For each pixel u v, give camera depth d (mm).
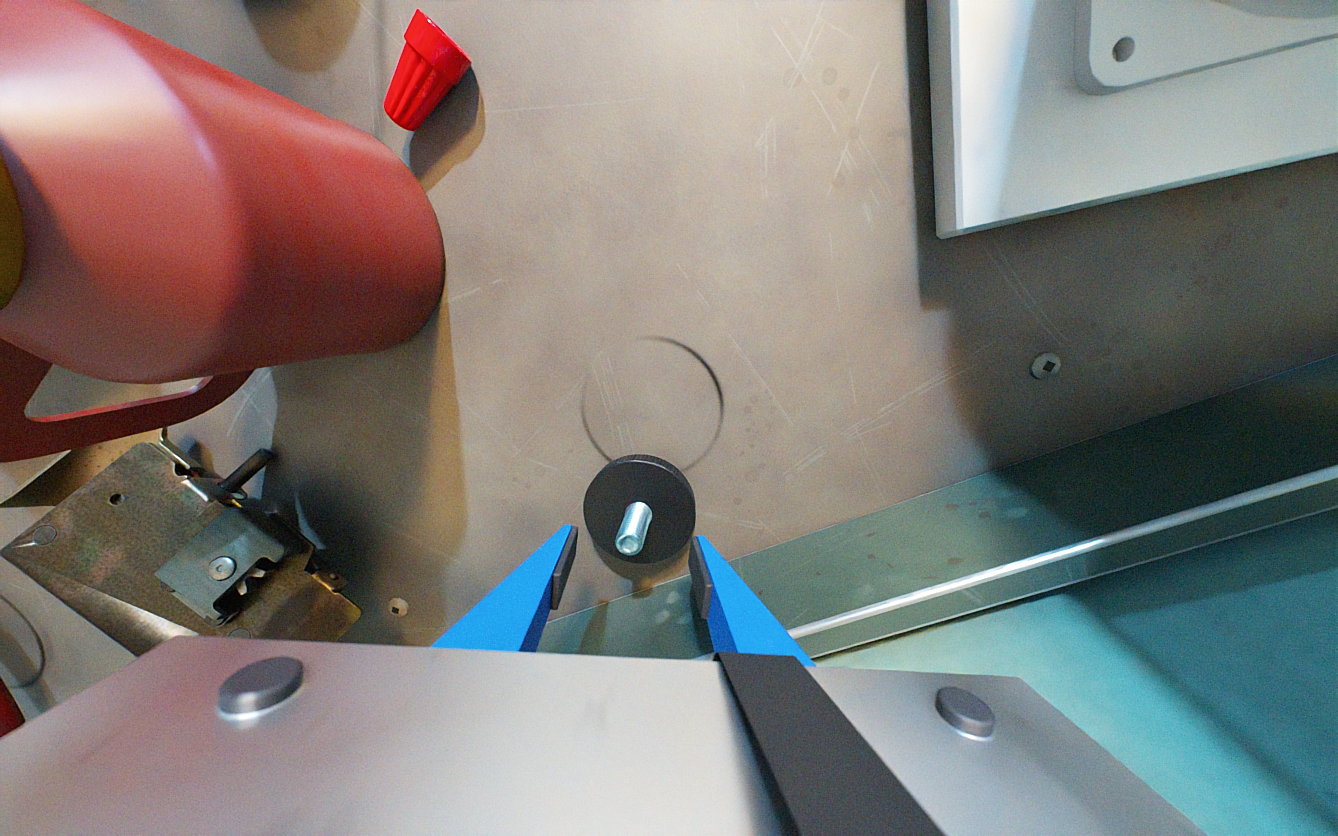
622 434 170
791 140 138
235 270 91
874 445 165
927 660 128
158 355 94
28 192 72
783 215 144
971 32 113
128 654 224
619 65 135
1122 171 120
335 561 198
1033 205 124
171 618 157
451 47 125
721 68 134
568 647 173
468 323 162
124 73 79
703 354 159
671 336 158
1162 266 141
